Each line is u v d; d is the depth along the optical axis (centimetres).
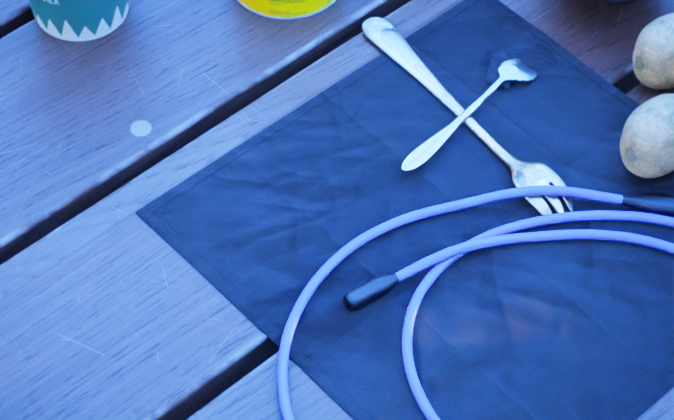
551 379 80.8
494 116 92.1
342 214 87.4
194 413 79.6
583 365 81.4
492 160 90.0
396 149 90.4
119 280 84.5
